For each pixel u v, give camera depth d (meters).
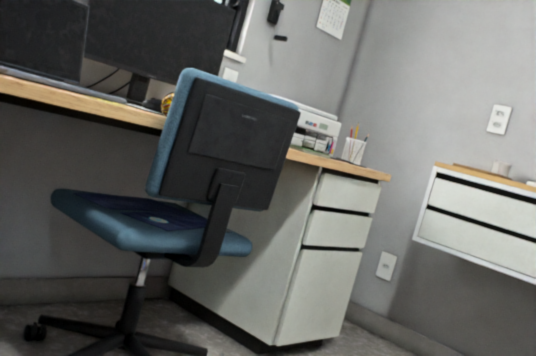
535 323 2.360
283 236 2.107
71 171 2.025
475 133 2.608
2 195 1.867
